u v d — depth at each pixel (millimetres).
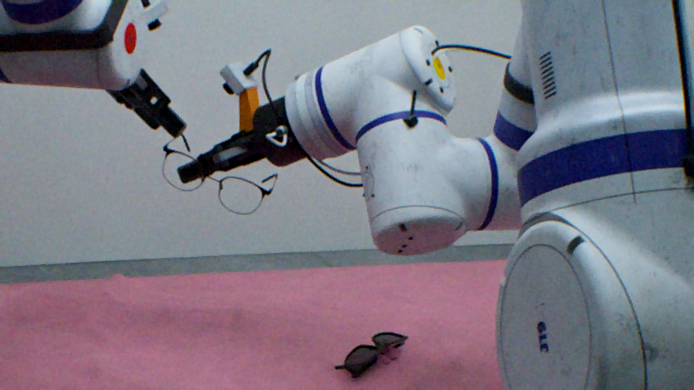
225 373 1338
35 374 1324
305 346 1438
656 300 711
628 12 756
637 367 709
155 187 1751
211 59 1702
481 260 1854
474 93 1841
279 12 1704
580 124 748
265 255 1835
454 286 1708
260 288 1664
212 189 1778
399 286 1698
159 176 1747
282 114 1280
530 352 794
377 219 1185
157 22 1295
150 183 1747
